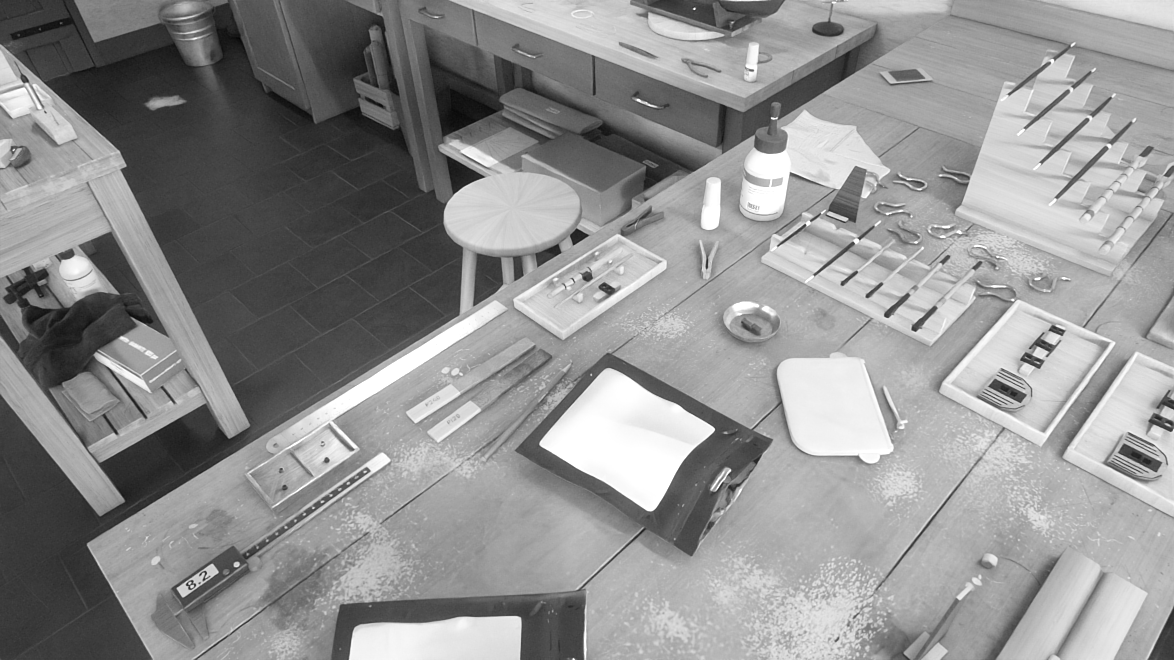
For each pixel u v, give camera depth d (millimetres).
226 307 2342
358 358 2156
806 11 1810
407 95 2525
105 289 2055
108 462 1915
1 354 1476
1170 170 1067
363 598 687
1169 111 1278
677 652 641
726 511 740
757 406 836
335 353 2174
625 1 1900
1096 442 779
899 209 1090
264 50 3164
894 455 781
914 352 888
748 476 752
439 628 628
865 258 1004
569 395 816
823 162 1198
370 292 2370
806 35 1709
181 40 3575
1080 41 1465
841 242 1019
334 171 2911
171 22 3511
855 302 942
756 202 1069
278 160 2987
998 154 1013
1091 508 727
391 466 794
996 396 819
